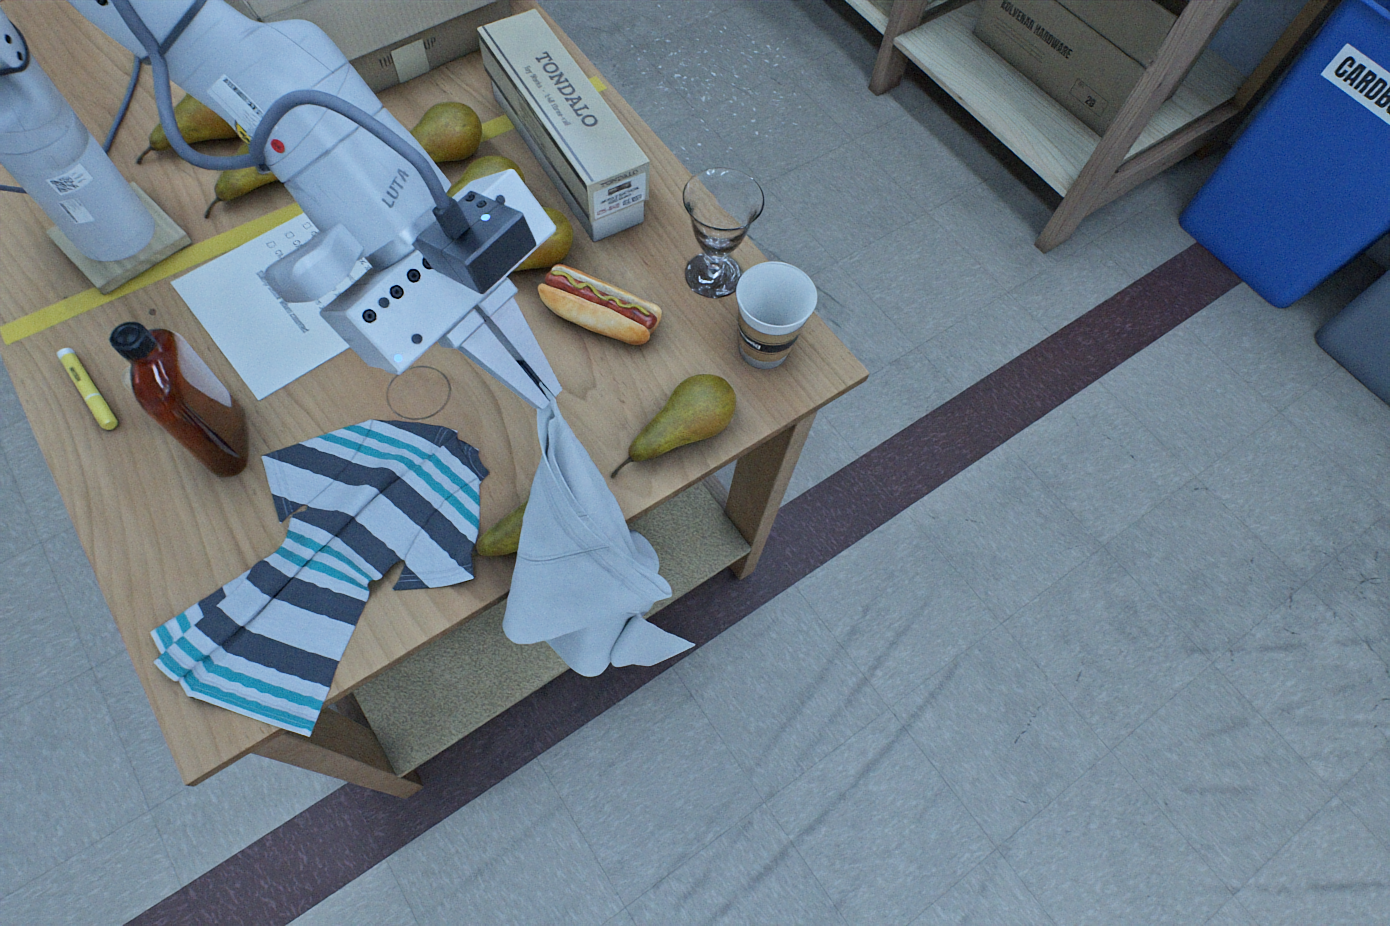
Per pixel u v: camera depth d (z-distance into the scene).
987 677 1.689
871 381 1.981
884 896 1.508
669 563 1.550
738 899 1.494
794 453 1.238
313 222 0.466
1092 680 1.697
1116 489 1.889
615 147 1.034
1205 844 1.573
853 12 2.549
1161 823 1.585
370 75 1.176
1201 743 1.654
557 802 1.548
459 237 0.423
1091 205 2.082
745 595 1.738
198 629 0.855
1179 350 2.064
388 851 1.499
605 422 0.993
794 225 2.175
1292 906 1.534
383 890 1.472
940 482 1.874
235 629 0.856
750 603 1.732
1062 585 1.783
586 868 1.503
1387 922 1.530
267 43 0.409
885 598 1.751
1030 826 1.571
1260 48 2.206
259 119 0.424
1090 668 1.708
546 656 1.465
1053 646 1.724
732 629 1.706
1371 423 1.999
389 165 0.449
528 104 1.065
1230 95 2.192
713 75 2.400
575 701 1.629
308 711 0.833
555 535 0.705
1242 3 2.188
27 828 1.486
